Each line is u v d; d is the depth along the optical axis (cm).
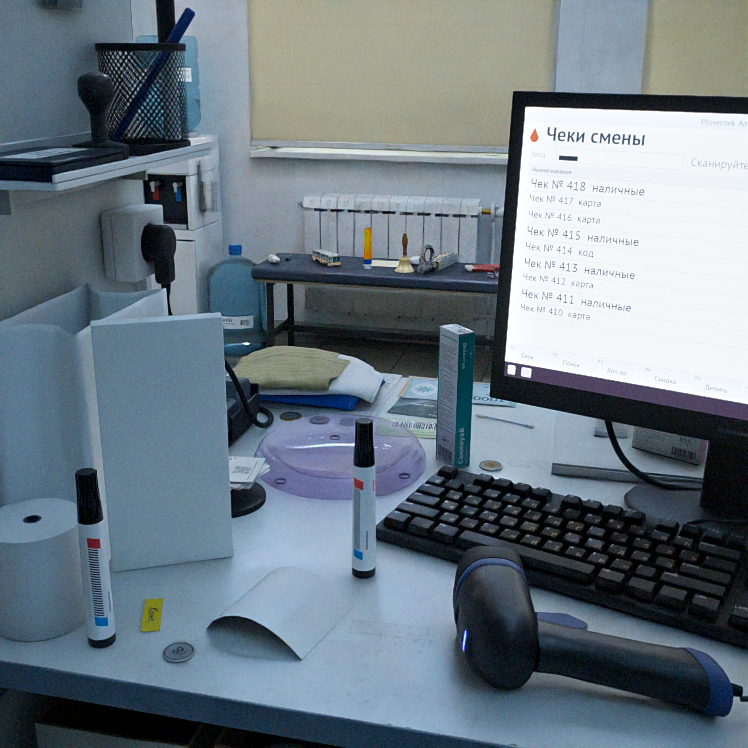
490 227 422.1
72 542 68.8
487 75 408.6
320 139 434.4
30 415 77.9
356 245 435.6
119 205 95.7
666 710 62.2
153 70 85.5
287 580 73.4
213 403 76.2
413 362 426.6
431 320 438.3
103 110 81.1
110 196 93.8
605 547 78.5
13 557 66.9
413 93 418.2
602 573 74.3
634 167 80.4
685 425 82.4
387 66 417.5
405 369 417.0
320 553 81.5
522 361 89.3
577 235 84.1
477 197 427.2
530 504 84.6
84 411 74.8
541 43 399.5
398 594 75.4
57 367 76.6
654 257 81.0
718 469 85.6
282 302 465.4
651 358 82.9
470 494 87.1
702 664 61.2
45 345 76.3
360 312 445.1
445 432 98.2
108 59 90.2
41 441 78.8
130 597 74.8
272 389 114.2
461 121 417.0
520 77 405.7
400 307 439.6
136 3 423.1
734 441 80.5
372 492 75.6
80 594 70.5
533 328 88.1
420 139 423.6
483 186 425.1
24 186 69.3
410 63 414.7
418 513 83.8
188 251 425.7
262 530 85.4
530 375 89.2
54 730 83.9
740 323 78.5
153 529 78.1
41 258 83.1
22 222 80.0
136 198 99.0
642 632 70.6
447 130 419.6
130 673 65.6
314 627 69.9
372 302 442.1
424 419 111.6
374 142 428.9
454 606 68.2
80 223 88.8
